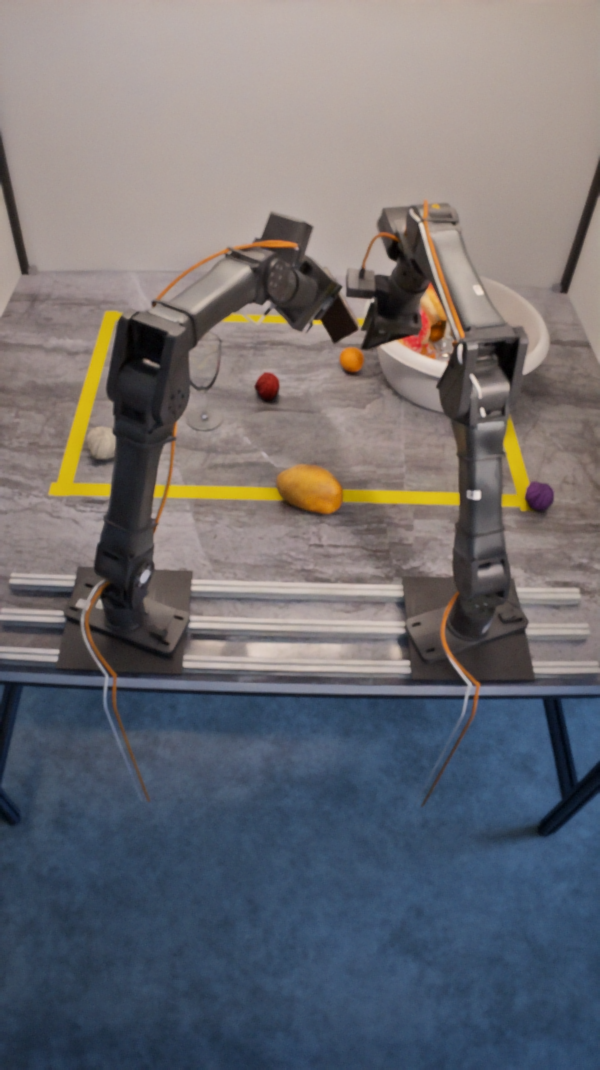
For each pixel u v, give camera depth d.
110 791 1.785
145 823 1.737
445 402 0.954
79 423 1.425
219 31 1.359
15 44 1.367
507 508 1.316
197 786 1.804
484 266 1.765
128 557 0.986
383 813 1.772
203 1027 1.443
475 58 1.388
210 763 1.845
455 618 1.083
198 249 1.744
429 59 1.394
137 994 1.481
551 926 1.593
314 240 1.724
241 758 1.857
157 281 1.760
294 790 1.806
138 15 1.333
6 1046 1.391
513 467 1.383
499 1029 1.447
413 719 1.941
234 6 1.322
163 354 0.848
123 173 1.593
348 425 1.443
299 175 1.598
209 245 1.736
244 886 1.648
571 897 1.636
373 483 1.345
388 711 1.955
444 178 1.594
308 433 1.424
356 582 1.201
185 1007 1.468
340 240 1.722
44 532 1.247
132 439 0.911
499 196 1.622
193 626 1.114
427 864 1.691
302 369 1.551
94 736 1.879
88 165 1.576
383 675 1.083
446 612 1.063
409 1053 1.417
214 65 1.412
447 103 1.463
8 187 1.591
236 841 1.717
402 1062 1.405
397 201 1.642
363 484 1.342
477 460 0.951
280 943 1.566
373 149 1.548
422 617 1.117
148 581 1.043
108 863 1.668
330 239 1.721
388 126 1.507
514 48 1.368
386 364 1.464
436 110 1.476
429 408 1.471
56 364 1.543
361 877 1.669
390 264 1.770
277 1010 1.471
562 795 1.611
